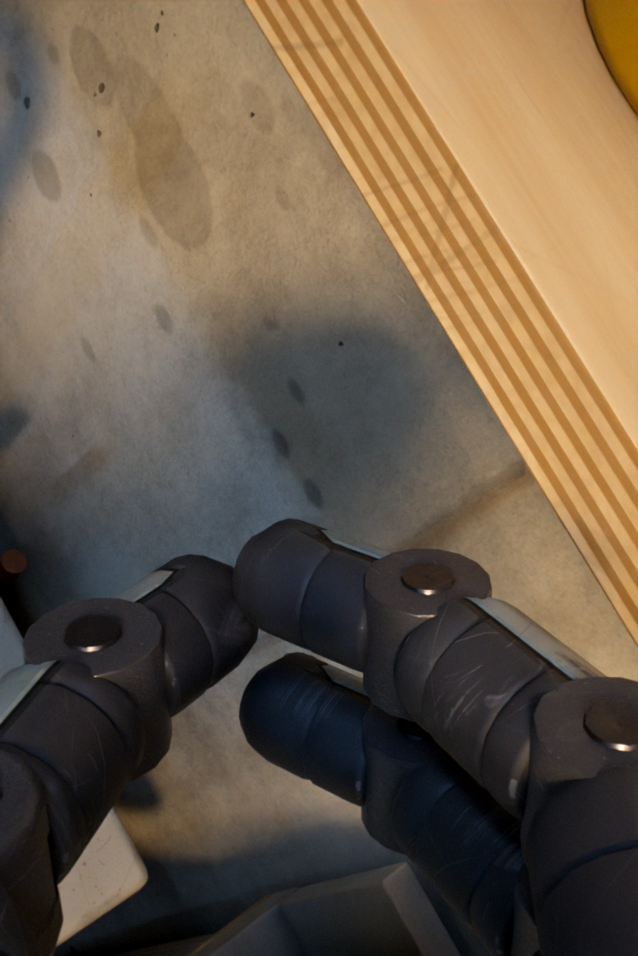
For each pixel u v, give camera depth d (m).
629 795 0.105
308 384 0.471
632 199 0.186
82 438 0.622
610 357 0.166
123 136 0.505
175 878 0.726
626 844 0.101
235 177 0.460
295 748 0.157
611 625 0.397
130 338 0.555
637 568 0.167
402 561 0.145
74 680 0.139
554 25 0.196
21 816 0.118
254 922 0.569
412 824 0.142
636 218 0.184
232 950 0.557
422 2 0.178
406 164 0.173
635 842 0.100
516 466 0.404
